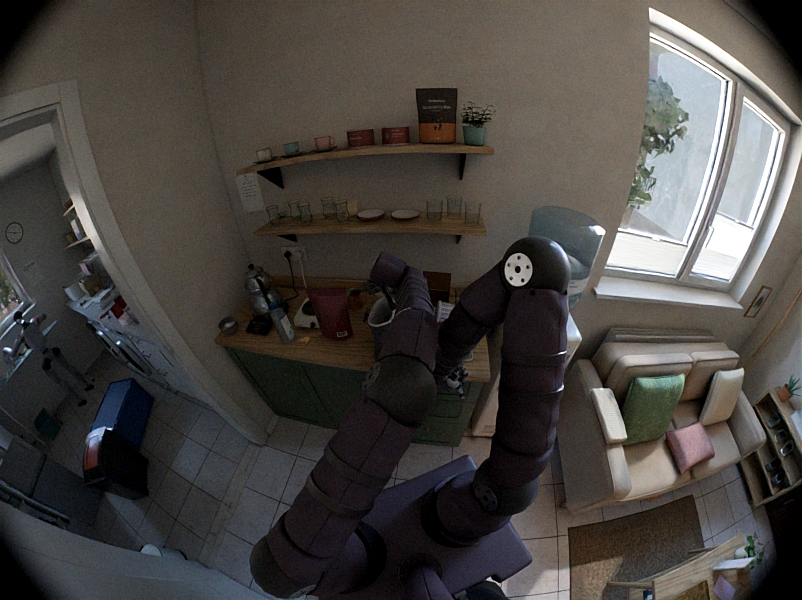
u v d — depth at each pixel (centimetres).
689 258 89.8
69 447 98.7
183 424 150.1
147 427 141.4
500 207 94.8
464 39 57.6
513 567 30.8
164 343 79.9
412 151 71.6
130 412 129.9
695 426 70.9
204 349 103.0
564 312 27.5
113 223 52.7
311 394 121.4
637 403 79.5
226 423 155.9
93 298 152.5
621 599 42.6
